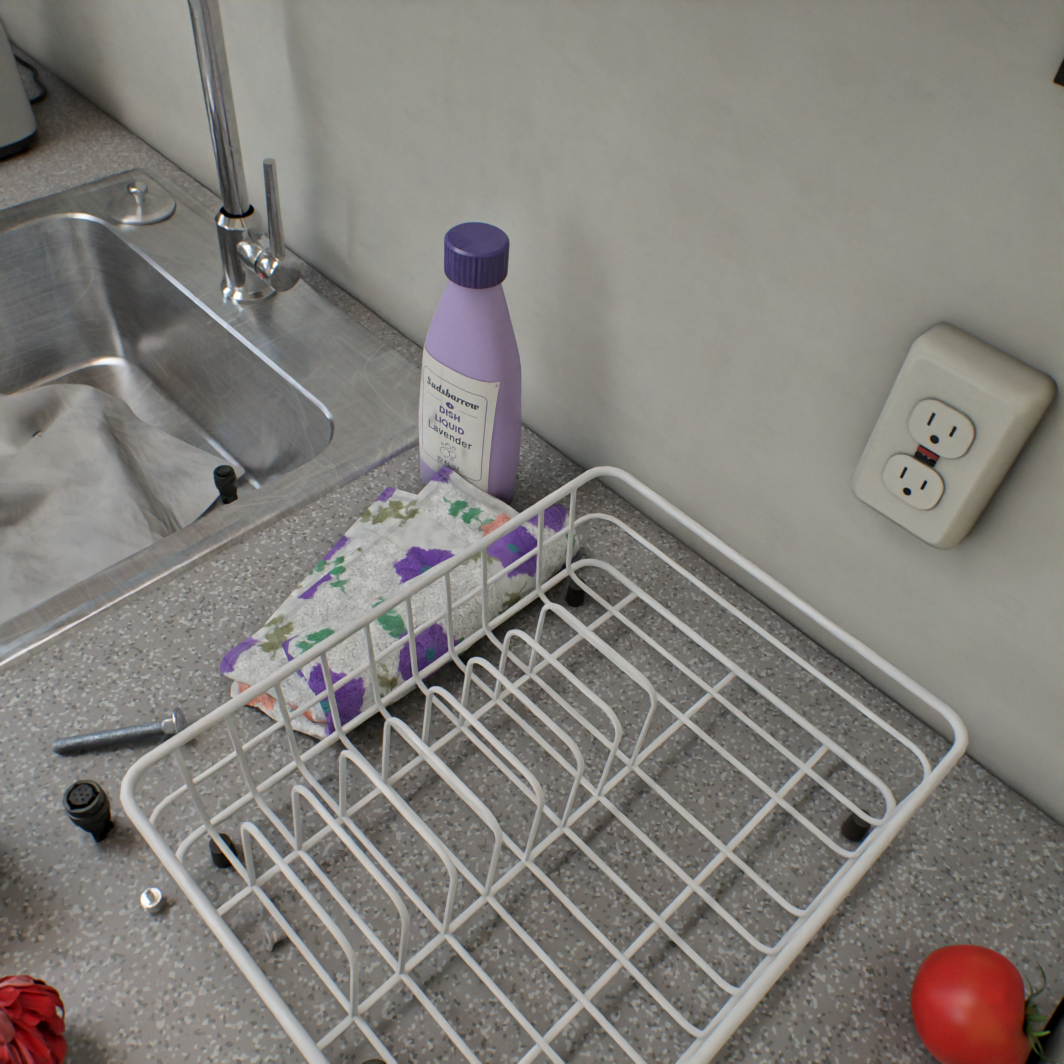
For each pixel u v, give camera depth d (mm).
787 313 569
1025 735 594
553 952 530
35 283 1005
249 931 525
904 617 619
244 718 612
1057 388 473
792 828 590
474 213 735
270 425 905
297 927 528
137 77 1038
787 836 587
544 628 679
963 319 491
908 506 539
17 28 1215
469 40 649
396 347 881
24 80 1179
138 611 661
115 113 1125
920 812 605
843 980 532
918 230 485
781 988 526
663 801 596
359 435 794
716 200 566
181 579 683
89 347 1084
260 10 809
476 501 720
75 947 512
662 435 703
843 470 596
